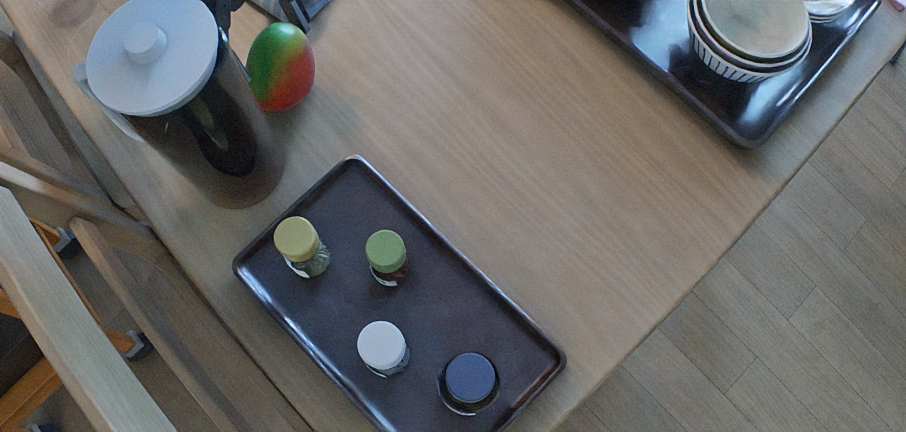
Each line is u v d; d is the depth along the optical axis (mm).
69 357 503
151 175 665
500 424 575
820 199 1431
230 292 627
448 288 620
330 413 592
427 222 622
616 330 610
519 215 645
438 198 652
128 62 445
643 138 667
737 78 634
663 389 1315
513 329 607
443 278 622
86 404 485
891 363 1312
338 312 614
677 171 656
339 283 623
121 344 1228
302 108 684
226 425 686
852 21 700
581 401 593
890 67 1536
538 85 687
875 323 1340
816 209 1424
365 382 595
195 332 1367
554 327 612
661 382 1319
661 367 1329
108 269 740
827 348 1328
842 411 1286
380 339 527
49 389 1134
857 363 1315
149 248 949
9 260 532
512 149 666
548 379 577
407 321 611
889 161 1457
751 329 1347
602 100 681
